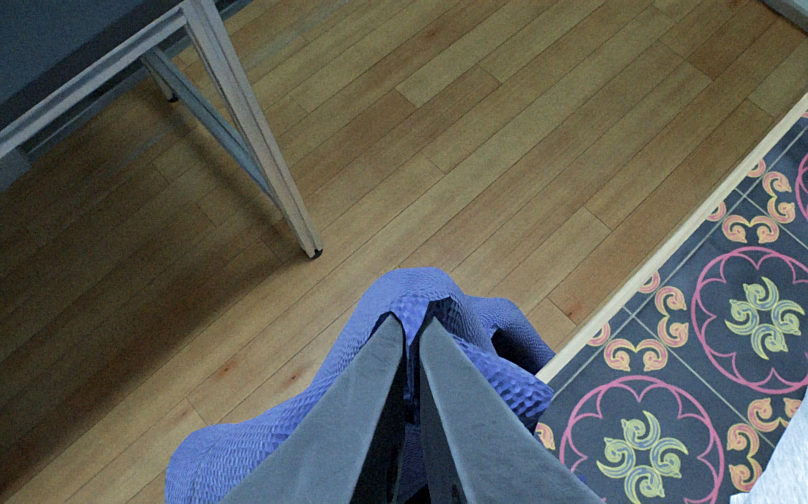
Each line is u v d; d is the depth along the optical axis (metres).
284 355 1.199
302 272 1.261
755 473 0.244
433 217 1.293
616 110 1.371
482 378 0.084
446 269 1.249
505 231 1.274
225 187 1.344
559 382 0.262
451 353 0.091
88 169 1.382
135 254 1.295
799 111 0.308
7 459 1.144
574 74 1.412
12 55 0.556
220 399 1.172
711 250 0.281
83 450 1.145
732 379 0.258
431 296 0.103
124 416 1.167
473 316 0.147
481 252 1.259
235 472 0.132
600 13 1.478
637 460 0.248
